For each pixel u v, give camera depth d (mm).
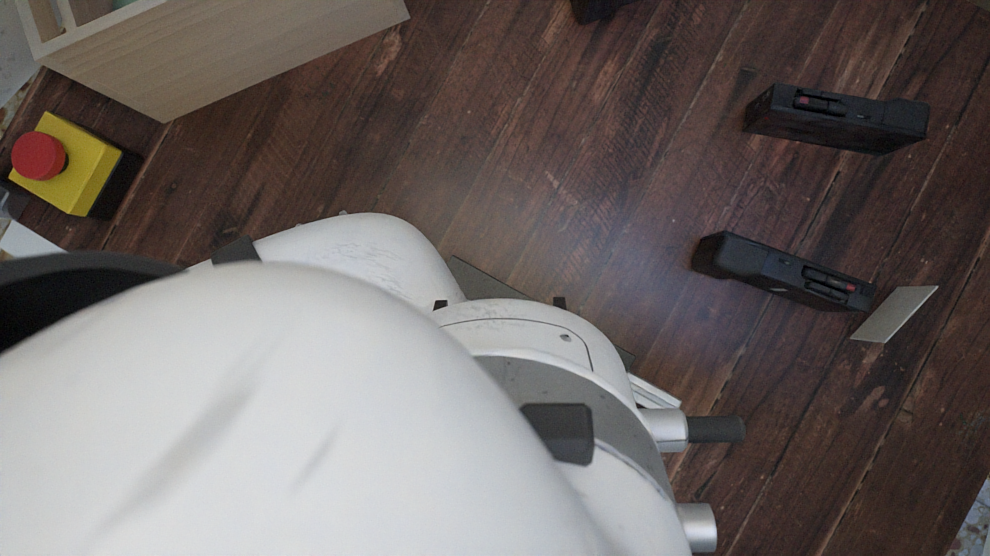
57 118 504
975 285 505
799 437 506
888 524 498
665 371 516
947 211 510
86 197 509
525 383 110
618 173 528
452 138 538
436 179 537
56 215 556
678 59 530
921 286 477
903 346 505
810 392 508
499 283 502
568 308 524
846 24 524
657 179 526
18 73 552
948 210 510
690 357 515
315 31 507
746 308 515
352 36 538
